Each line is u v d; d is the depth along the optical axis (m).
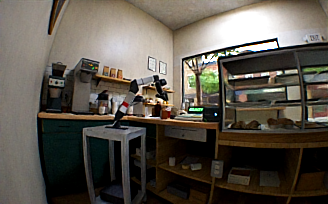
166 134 1.125
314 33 1.218
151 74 2.852
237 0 2.110
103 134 0.849
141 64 2.649
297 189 0.420
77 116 1.156
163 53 3.207
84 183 1.103
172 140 1.367
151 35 2.914
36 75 0.633
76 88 1.506
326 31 1.003
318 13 1.048
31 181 0.329
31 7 0.188
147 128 1.298
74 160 1.081
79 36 1.680
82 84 1.572
